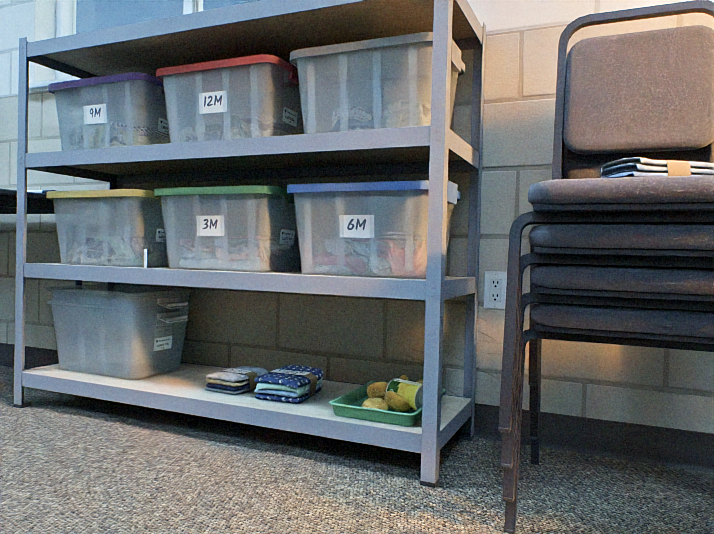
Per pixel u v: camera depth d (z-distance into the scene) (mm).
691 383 1534
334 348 1958
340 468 1473
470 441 1717
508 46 1719
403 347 1858
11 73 2603
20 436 1657
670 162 1075
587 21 1434
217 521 1167
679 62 1323
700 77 1300
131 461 1484
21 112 1931
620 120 1353
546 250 1073
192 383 1851
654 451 1567
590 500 1316
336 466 1486
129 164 2026
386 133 1410
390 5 1531
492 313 1743
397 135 1399
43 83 2466
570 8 1649
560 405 1668
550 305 1138
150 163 1989
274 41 1814
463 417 1631
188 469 1440
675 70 1323
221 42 1835
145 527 1134
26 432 1694
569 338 1156
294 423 1520
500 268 1733
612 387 1612
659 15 1381
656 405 1568
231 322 2128
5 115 2619
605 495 1347
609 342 1126
